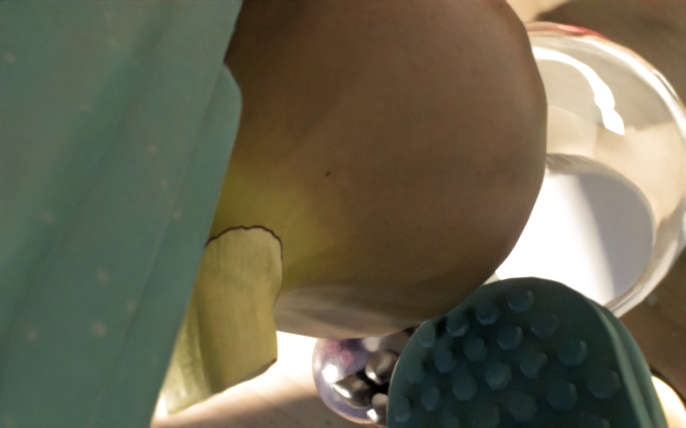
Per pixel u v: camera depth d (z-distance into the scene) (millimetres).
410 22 55
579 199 148
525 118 62
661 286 386
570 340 69
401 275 61
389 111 53
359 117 52
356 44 53
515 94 60
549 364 70
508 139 60
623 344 70
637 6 341
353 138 52
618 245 152
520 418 68
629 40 345
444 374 78
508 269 153
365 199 54
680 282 386
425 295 66
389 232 57
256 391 399
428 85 55
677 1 341
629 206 149
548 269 153
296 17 53
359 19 54
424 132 55
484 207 61
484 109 58
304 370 396
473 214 61
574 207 149
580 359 68
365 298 63
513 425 68
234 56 52
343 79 52
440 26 56
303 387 399
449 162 57
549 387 67
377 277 60
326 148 52
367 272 59
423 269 62
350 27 53
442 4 57
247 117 51
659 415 65
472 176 59
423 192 56
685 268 383
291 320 65
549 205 148
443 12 56
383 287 62
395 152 54
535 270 153
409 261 60
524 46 63
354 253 56
